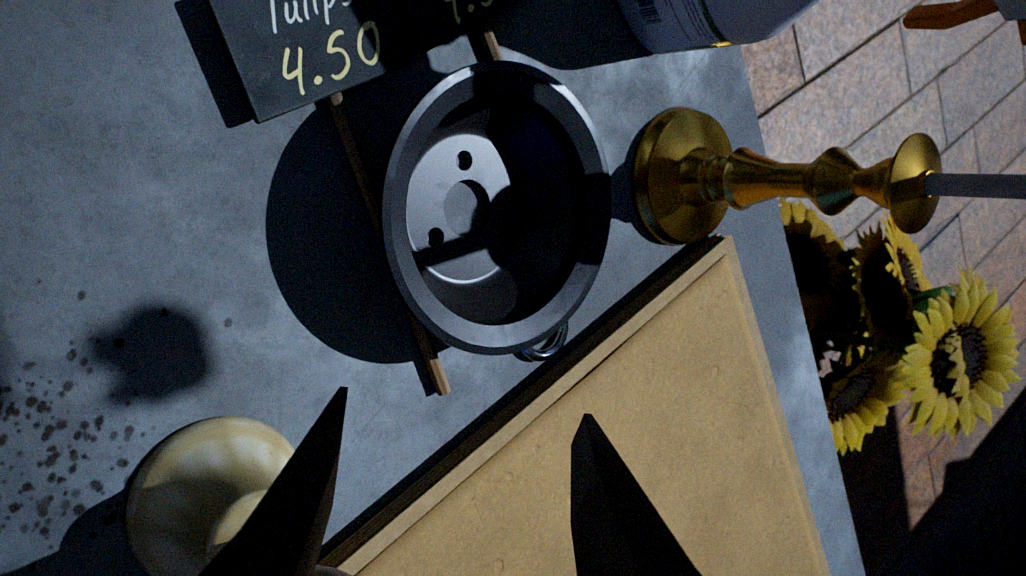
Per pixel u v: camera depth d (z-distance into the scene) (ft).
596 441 0.526
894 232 2.950
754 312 2.064
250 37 1.217
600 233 1.554
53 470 1.177
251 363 1.325
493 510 1.579
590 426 0.537
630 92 1.723
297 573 0.414
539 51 1.573
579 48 1.628
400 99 1.416
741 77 1.918
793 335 2.173
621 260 1.772
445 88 1.308
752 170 1.645
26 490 1.159
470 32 1.479
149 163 1.196
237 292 1.296
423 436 1.536
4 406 1.130
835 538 2.430
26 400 1.143
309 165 1.337
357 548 1.433
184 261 1.243
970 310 2.601
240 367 1.315
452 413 1.568
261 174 1.294
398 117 1.419
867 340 2.885
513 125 1.500
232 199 1.273
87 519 1.212
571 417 1.662
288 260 1.338
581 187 1.543
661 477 1.849
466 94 1.343
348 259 1.400
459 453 1.553
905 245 3.069
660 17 1.605
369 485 1.483
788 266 2.120
